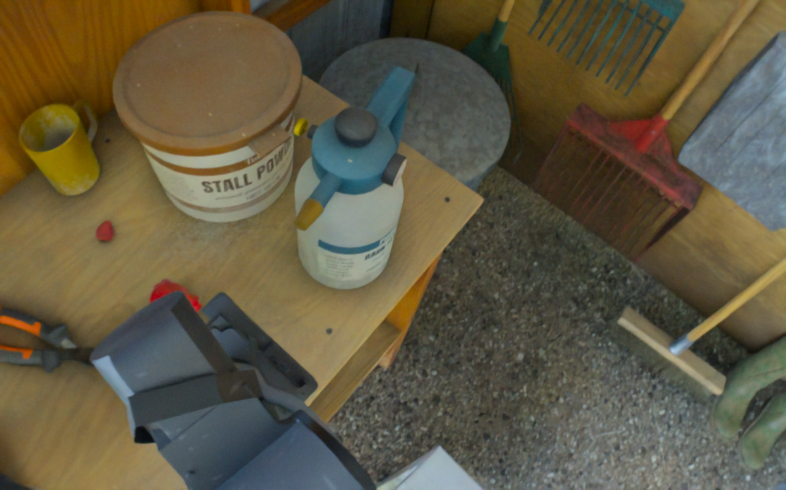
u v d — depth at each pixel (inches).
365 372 46.93
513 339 64.19
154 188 29.69
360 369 47.01
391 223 23.76
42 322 24.71
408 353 62.06
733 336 66.38
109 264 27.33
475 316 65.03
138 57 24.43
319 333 26.95
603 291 68.44
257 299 27.41
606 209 67.26
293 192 30.50
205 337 10.37
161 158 24.16
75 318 25.79
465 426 58.86
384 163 20.92
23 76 25.06
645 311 67.74
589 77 55.58
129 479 22.70
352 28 65.53
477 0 57.91
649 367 64.19
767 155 43.97
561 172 62.71
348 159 20.49
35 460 22.42
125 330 10.30
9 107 25.42
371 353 47.77
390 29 69.87
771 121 41.62
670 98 47.21
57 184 27.71
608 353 64.56
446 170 45.31
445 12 62.06
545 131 65.17
